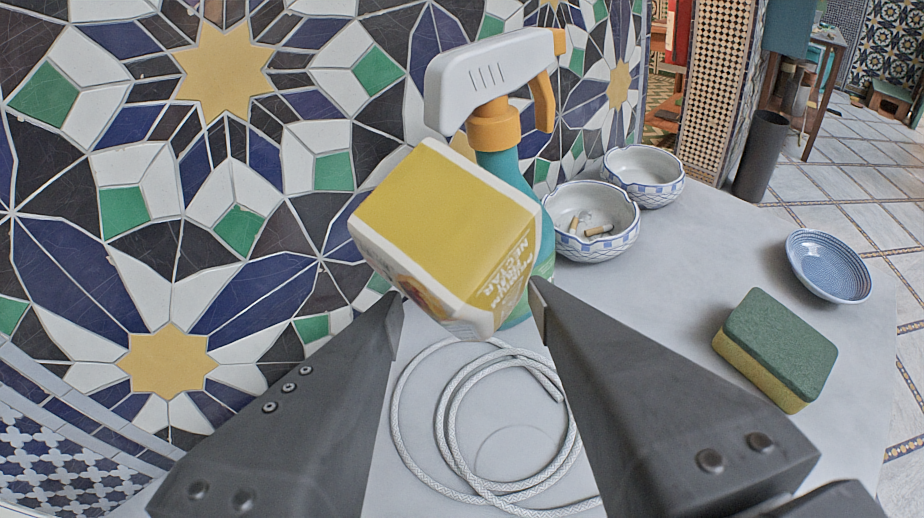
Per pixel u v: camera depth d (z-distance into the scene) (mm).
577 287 312
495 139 187
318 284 264
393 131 246
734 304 256
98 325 155
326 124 211
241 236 206
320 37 179
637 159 415
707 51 1196
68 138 110
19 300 113
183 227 176
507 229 79
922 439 482
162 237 169
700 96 1356
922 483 406
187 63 138
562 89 347
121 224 148
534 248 88
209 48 142
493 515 187
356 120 223
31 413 129
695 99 1387
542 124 214
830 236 249
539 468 205
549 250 257
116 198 141
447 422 239
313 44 179
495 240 78
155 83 131
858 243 1104
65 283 132
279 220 219
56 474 149
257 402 68
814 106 1778
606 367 68
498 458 216
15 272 108
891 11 1548
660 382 60
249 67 162
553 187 421
